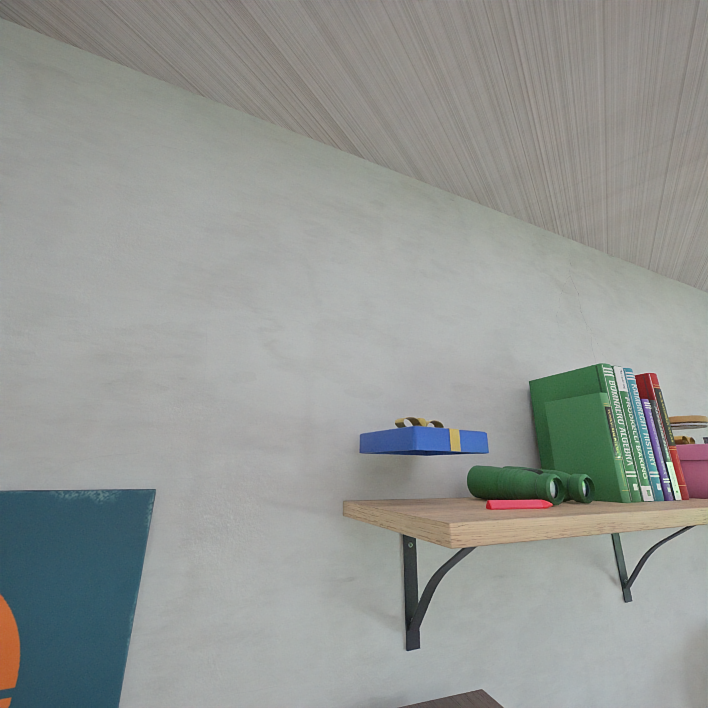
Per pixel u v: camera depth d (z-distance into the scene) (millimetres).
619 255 1131
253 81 634
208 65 610
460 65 606
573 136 732
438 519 353
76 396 453
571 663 644
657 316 1142
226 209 615
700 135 726
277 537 503
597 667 665
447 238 830
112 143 565
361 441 557
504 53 587
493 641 594
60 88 555
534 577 664
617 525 422
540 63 601
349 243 706
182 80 634
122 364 484
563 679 628
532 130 720
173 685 413
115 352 485
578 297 986
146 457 465
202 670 428
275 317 596
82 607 385
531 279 920
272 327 589
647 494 594
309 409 575
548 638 639
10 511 383
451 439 480
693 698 743
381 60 599
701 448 689
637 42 570
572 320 944
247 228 621
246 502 499
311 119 702
